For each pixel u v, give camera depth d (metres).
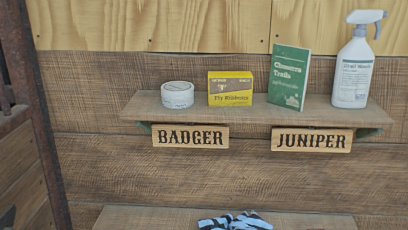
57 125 1.144
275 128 1.032
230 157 1.149
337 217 1.194
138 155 1.169
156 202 1.244
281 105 0.942
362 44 0.869
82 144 1.167
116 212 1.215
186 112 0.908
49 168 1.177
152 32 0.998
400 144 1.090
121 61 1.041
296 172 1.155
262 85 1.043
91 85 1.079
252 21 0.967
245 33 0.982
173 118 0.899
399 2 0.921
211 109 0.926
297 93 0.901
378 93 1.028
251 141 1.120
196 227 1.148
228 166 1.164
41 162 1.144
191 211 1.221
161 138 1.066
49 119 1.134
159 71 1.046
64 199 1.263
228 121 0.892
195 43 1.003
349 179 1.151
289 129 1.027
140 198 1.242
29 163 1.072
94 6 0.980
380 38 0.962
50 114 1.129
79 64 1.054
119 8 0.977
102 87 1.079
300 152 1.123
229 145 1.131
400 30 0.950
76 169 1.210
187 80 1.052
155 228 1.143
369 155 1.110
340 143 1.032
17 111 1.012
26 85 1.037
